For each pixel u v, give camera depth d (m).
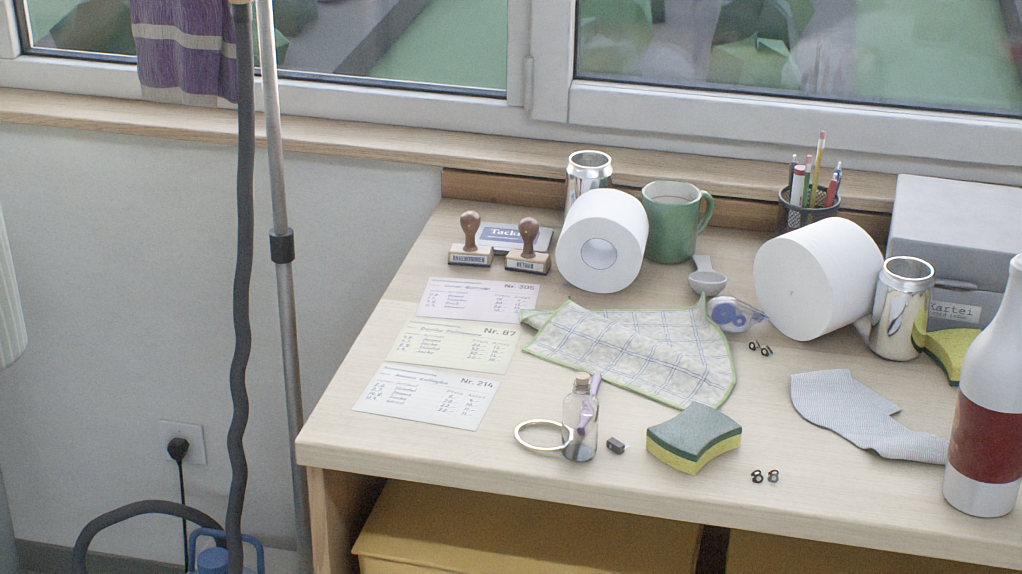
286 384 2.168
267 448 2.436
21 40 2.247
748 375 1.678
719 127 2.008
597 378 1.649
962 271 1.715
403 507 1.746
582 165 1.980
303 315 2.285
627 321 1.778
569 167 1.938
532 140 2.103
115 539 2.624
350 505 1.717
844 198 1.950
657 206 1.878
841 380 1.642
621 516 1.735
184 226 2.253
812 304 1.704
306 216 2.193
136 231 2.278
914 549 1.441
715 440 1.521
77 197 2.272
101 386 2.452
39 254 2.344
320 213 2.185
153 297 2.334
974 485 1.429
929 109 1.966
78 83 2.233
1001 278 1.705
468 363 1.694
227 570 2.125
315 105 2.159
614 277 1.832
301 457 1.563
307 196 2.175
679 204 1.870
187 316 2.338
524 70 2.026
